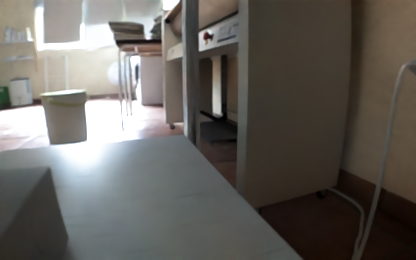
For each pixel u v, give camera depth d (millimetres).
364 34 732
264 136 667
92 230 327
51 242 234
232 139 1212
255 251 294
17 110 3350
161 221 362
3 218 157
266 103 645
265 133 666
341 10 671
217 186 484
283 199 751
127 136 1764
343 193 879
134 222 356
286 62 639
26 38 3752
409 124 617
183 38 793
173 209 398
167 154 674
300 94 680
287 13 607
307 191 783
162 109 3024
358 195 813
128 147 735
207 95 1972
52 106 1426
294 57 645
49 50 4038
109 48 4344
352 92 822
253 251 294
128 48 2111
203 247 304
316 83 693
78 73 4298
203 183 498
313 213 761
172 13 1528
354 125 829
